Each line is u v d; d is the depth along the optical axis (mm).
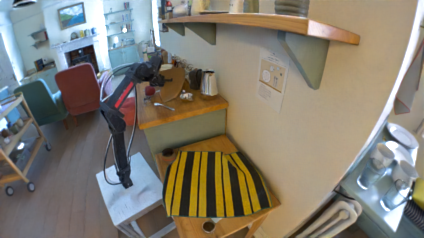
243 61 701
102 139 1848
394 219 223
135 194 707
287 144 563
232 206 579
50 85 3097
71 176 1295
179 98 918
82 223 911
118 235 905
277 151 626
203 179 695
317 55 317
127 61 3954
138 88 1060
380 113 238
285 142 572
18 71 2392
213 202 597
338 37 200
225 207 576
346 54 287
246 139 844
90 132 1957
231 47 759
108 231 913
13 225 629
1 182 763
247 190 640
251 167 748
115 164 686
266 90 607
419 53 287
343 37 206
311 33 169
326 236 631
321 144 417
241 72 739
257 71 631
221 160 777
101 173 791
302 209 523
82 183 1252
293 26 181
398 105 433
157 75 717
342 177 380
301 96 459
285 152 581
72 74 1643
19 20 2023
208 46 998
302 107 465
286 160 583
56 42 2711
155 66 696
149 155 1668
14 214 716
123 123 617
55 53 2819
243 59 697
